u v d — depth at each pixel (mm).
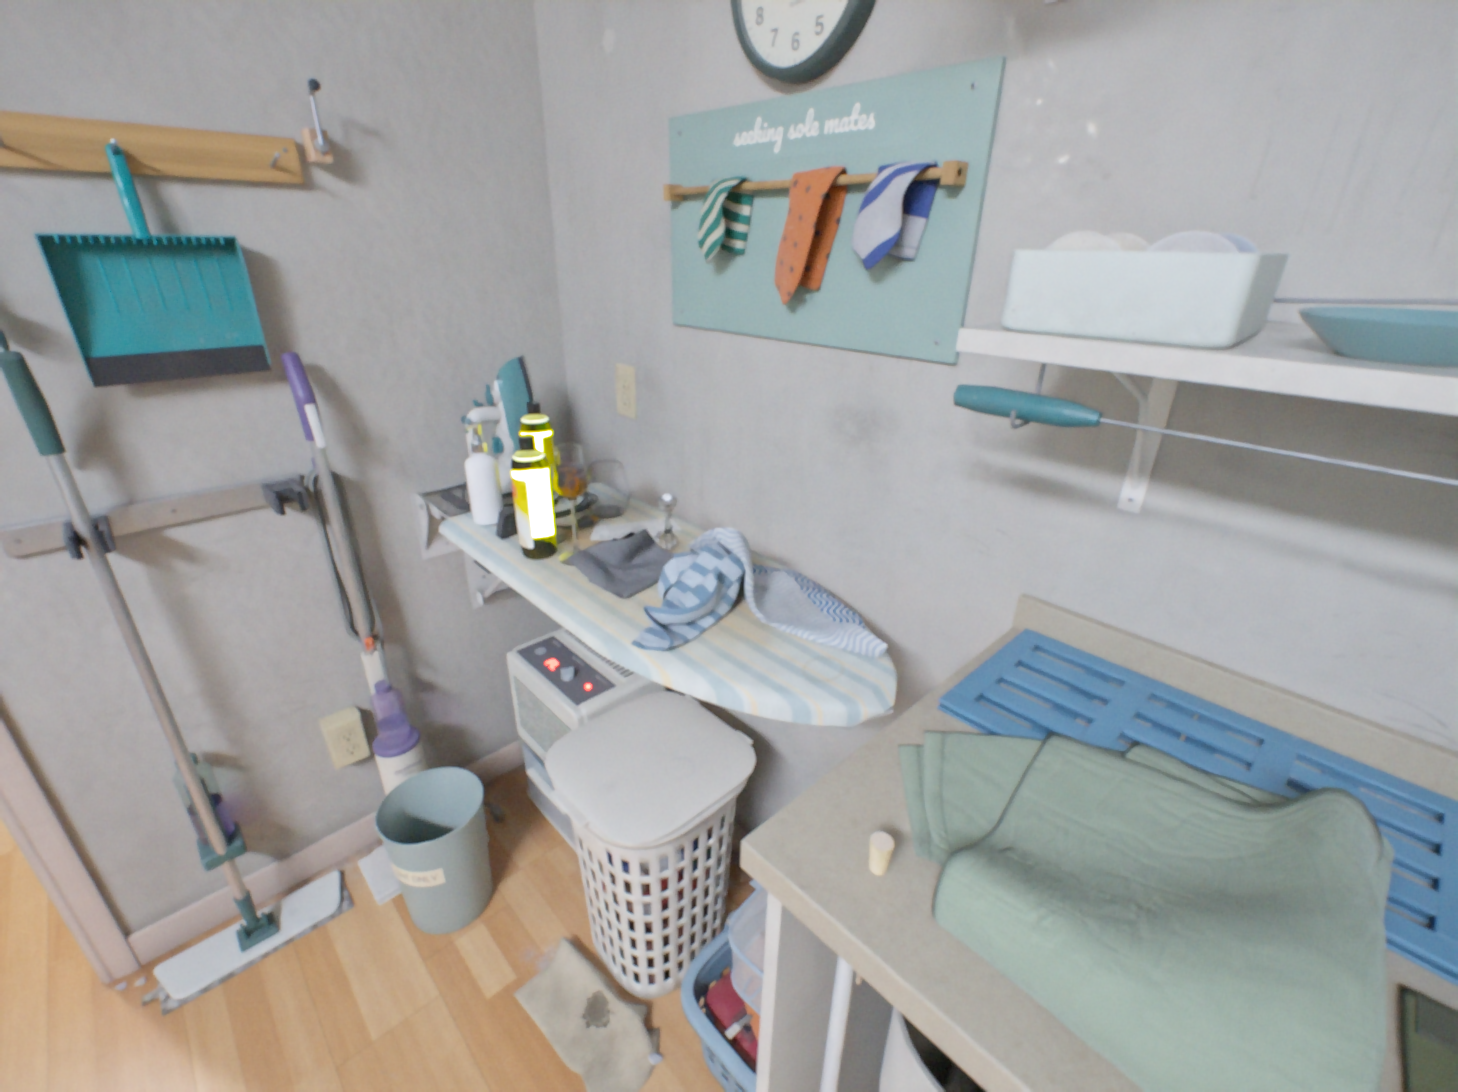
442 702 1690
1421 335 381
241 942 1398
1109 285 484
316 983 1353
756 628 940
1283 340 508
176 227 1071
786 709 799
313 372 1266
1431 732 636
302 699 1446
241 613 1311
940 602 1010
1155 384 720
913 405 950
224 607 1288
